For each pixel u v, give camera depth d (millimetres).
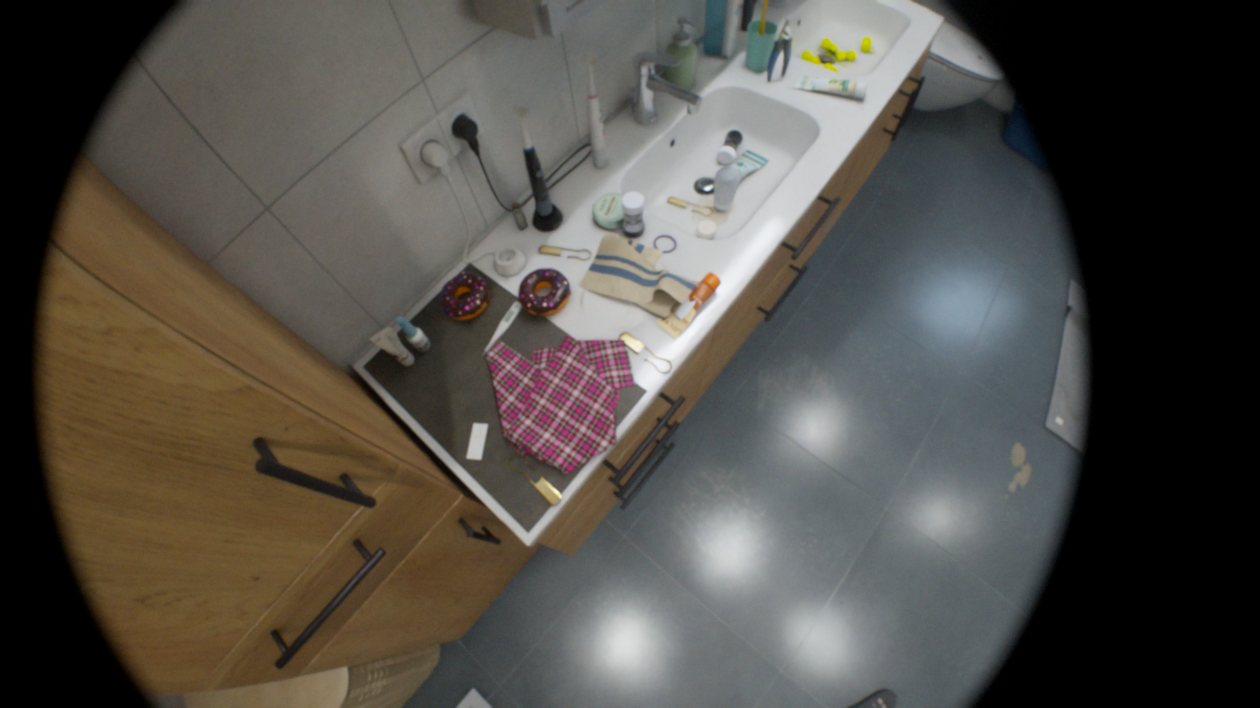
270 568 472
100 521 284
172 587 373
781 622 1295
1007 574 1206
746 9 1076
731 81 1051
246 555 432
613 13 867
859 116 944
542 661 1360
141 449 289
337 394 602
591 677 1320
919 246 1730
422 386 834
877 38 1203
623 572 1432
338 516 519
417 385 837
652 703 1263
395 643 918
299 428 400
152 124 435
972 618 1183
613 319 828
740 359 1662
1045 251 1619
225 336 376
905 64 1000
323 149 614
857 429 1488
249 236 603
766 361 1643
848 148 909
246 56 473
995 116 1962
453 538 828
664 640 1331
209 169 515
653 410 884
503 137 854
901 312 1630
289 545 477
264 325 574
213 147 504
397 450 613
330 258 725
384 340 785
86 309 218
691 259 854
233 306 504
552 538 848
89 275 221
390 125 671
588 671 1328
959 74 1596
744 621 1315
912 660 1177
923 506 1349
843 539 1358
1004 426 1392
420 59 642
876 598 1270
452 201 852
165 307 298
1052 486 1272
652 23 969
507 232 957
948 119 1990
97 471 267
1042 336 1485
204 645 449
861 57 1193
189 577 384
